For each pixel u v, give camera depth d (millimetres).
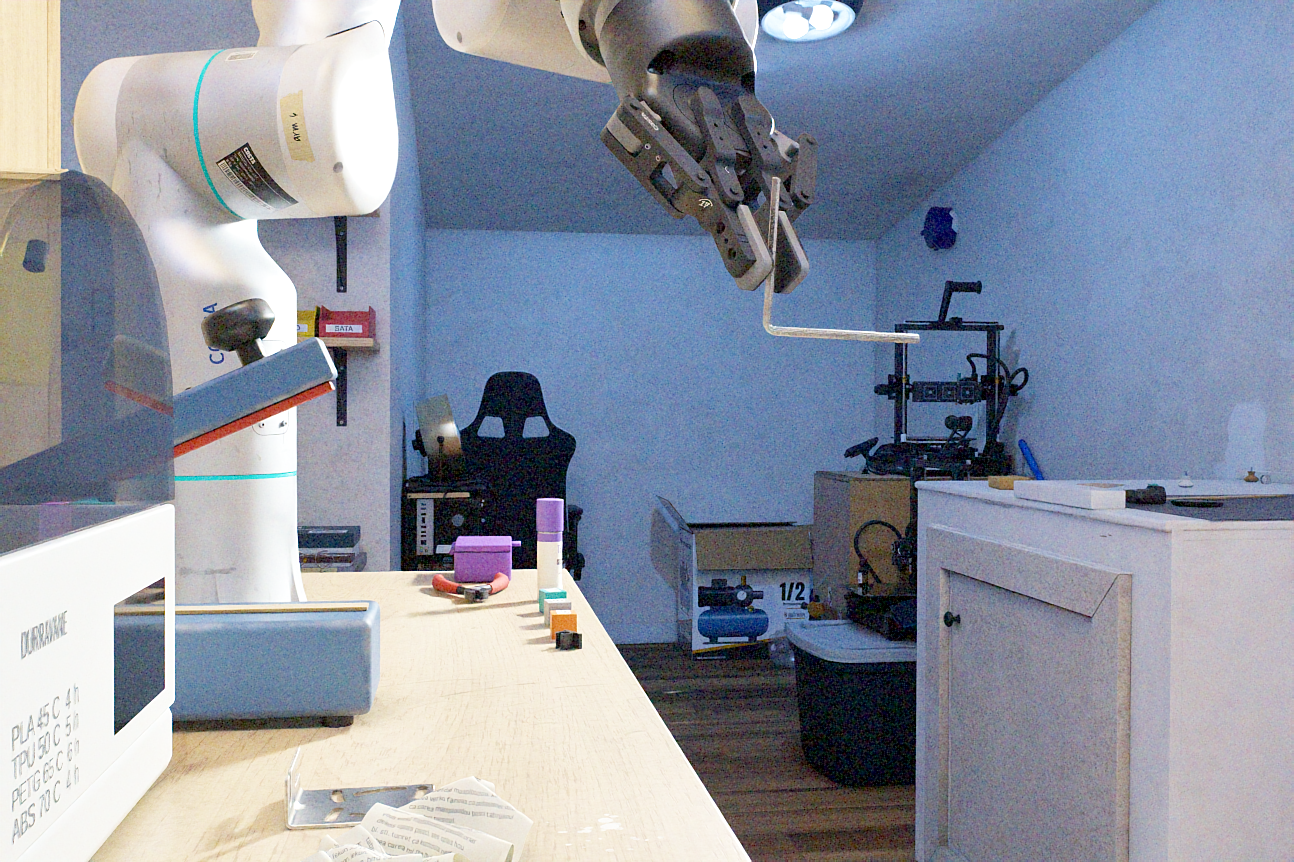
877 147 4548
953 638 2719
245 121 814
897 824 3192
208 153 826
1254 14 3014
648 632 5635
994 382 4219
